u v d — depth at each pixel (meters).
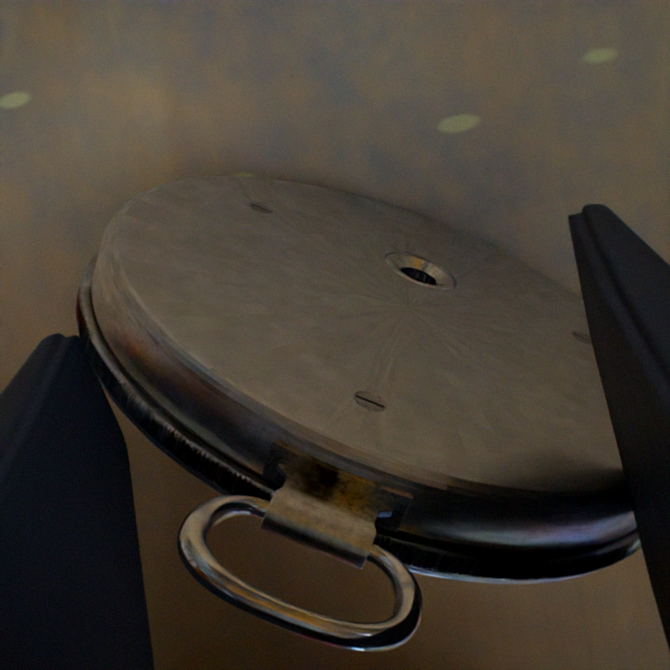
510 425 0.083
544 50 0.113
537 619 0.141
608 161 0.116
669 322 0.063
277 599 0.062
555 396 0.090
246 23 0.118
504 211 0.121
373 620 0.146
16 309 0.138
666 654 0.139
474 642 0.144
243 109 0.122
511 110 0.116
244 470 0.075
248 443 0.074
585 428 0.087
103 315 0.084
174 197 0.100
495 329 0.098
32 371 0.081
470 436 0.079
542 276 0.116
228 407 0.074
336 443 0.073
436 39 0.115
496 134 0.118
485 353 0.093
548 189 0.119
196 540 0.064
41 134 0.128
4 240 0.134
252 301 0.087
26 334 0.139
